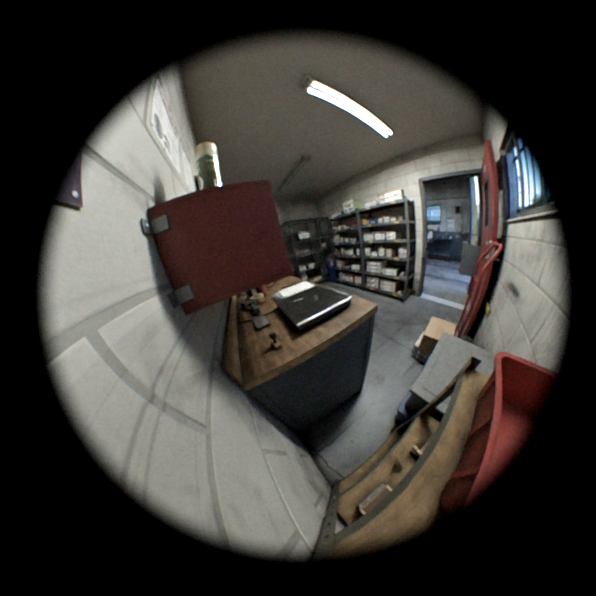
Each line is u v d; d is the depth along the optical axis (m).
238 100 0.303
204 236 0.196
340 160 1.449
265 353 0.417
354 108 0.461
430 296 1.844
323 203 3.190
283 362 0.369
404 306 1.832
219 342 0.351
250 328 0.587
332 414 0.787
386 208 1.857
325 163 1.526
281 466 0.187
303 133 0.834
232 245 0.229
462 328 0.545
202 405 0.133
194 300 0.216
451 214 2.823
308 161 1.336
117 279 0.064
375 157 1.300
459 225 2.725
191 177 0.415
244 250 0.244
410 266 1.946
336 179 2.166
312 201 3.392
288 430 0.500
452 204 2.607
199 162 0.176
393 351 1.175
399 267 1.969
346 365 0.574
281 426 0.448
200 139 0.521
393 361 1.068
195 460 0.054
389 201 1.476
